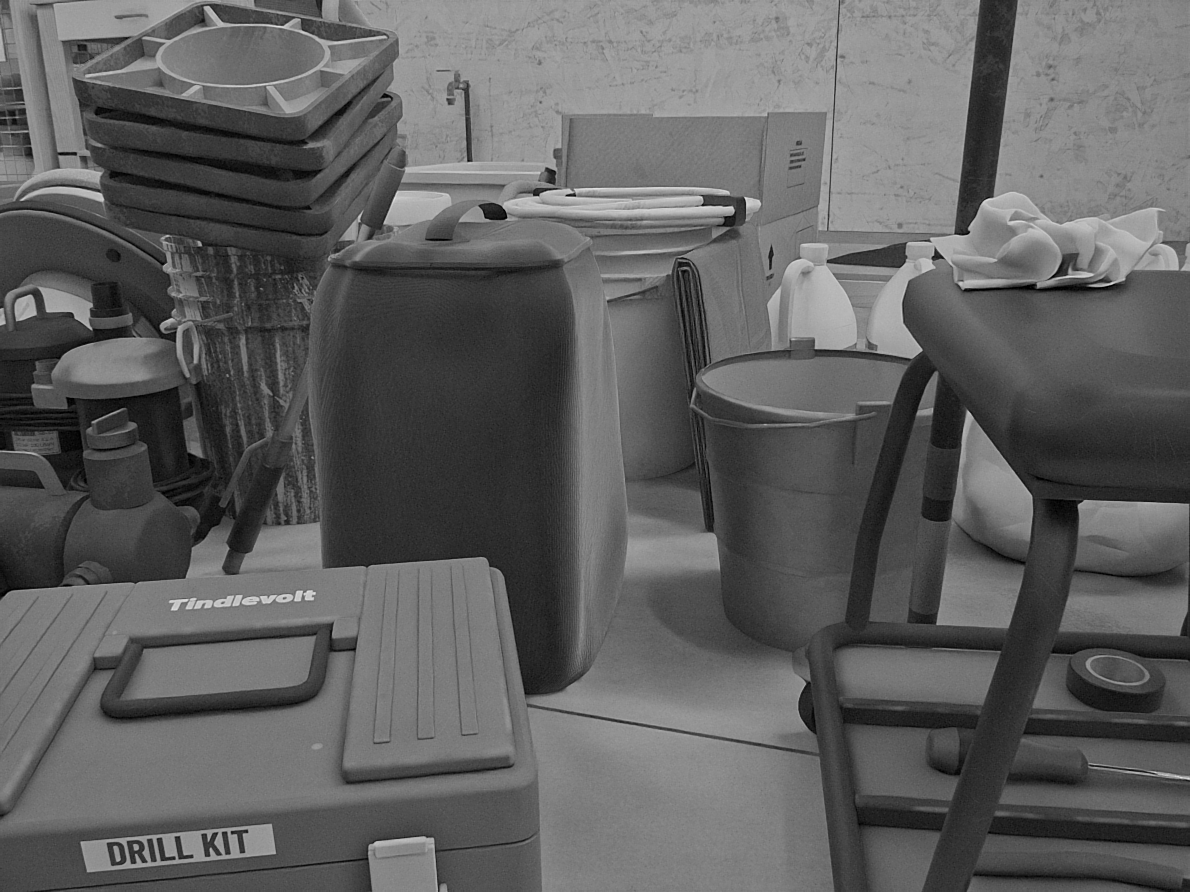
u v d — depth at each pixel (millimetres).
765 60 3214
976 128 696
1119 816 589
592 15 3339
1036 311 543
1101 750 678
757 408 895
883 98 3141
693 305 1187
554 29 3391
